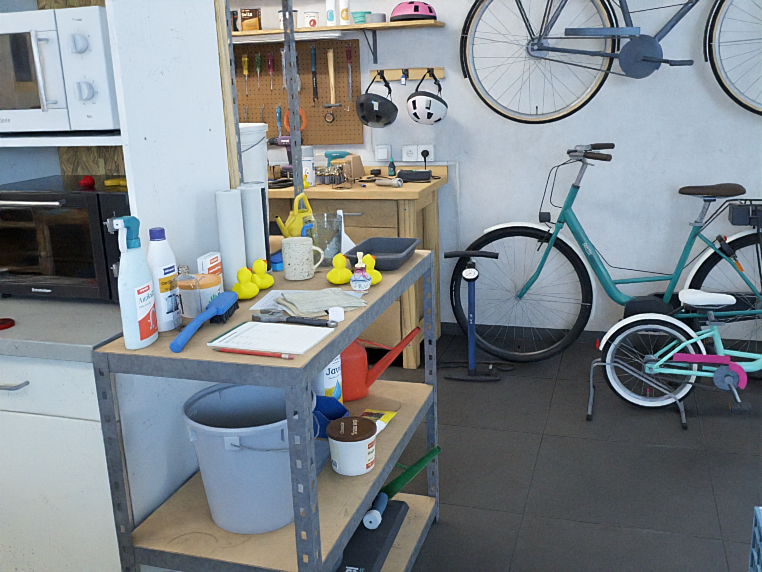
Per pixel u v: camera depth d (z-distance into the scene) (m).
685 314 3.529
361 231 3.719
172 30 1.769
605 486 2.674
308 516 1.452
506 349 4.059
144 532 1.655
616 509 2.530
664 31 3.329
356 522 1.714
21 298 1.924
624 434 3.054
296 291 1.890
